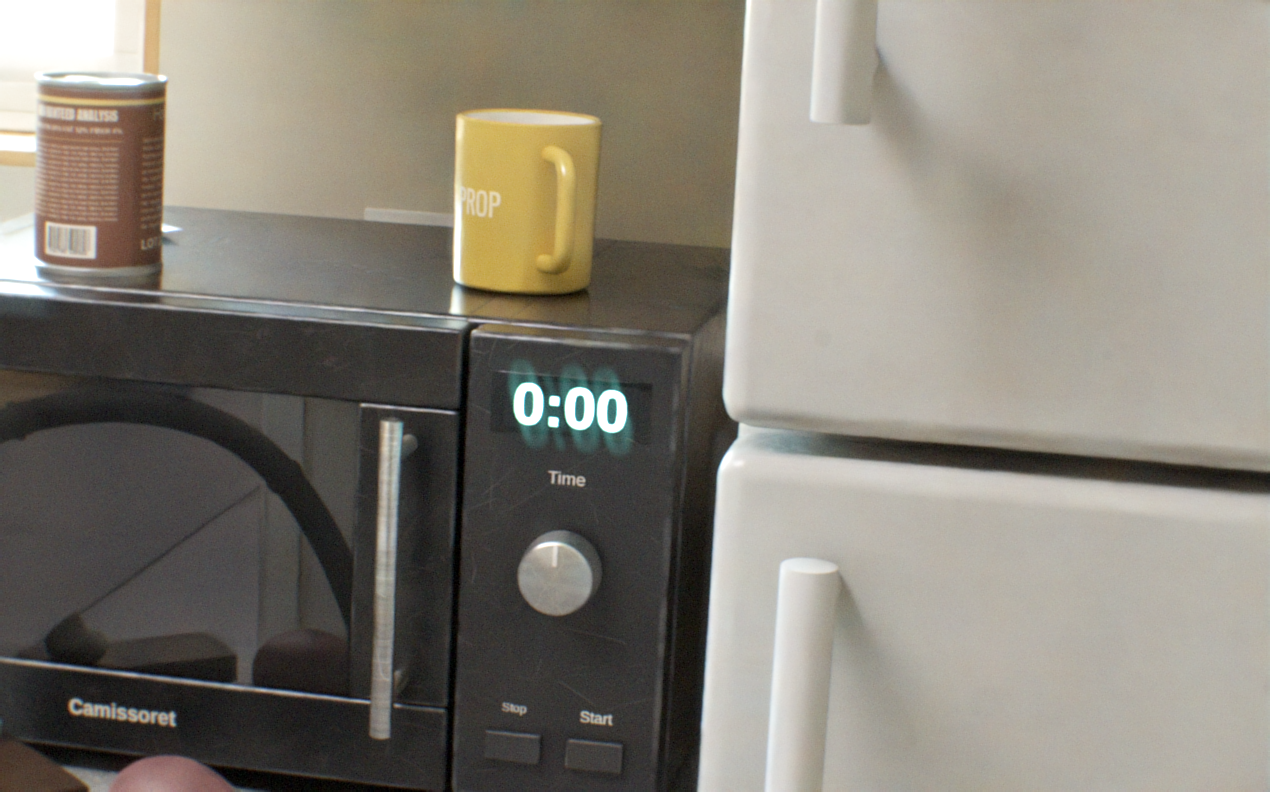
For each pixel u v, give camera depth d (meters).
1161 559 1.043
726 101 1.791
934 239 1.035
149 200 1.493
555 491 1.399
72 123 1.466
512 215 1.480
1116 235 1.023
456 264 1.511
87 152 1.468
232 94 1.849
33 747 1.516
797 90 1.034
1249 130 1.007
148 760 1.336
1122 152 1.017
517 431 1.396
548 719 1.423
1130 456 1.042
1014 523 1.050
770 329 1.053
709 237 1.810
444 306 1.447
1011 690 1.063
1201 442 1.032
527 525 1.405
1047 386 1.038
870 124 1.032
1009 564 1.054
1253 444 1.028
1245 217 1.013
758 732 1.084
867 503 1.059
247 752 1.457
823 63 0.972
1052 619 1.055
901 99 1.028
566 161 1.448
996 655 1.061
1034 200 1.026
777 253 1.047
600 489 1.395
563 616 1.411
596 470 1.393
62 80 1.464
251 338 1.413
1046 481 1.050
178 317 1.417
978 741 1.069
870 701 1.074
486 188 1.483
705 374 1.463
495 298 1.483
